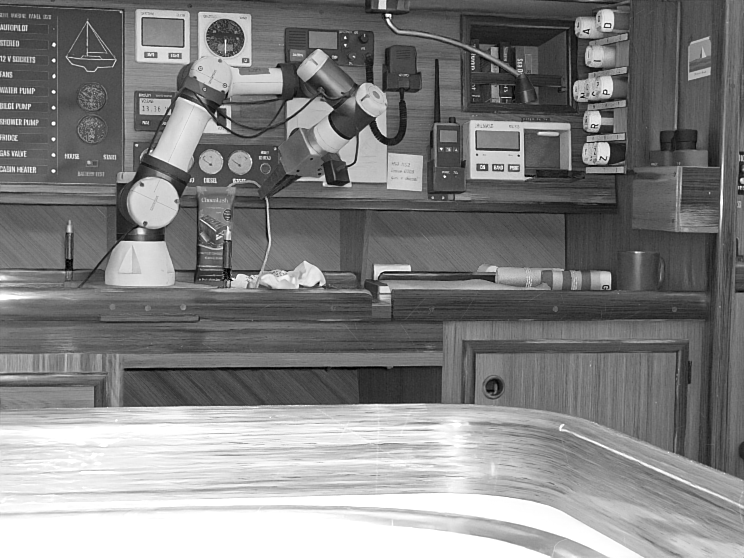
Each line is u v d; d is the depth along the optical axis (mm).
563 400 2980
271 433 766
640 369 3013
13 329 2752
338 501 761
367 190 3347
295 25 3333
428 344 2927
